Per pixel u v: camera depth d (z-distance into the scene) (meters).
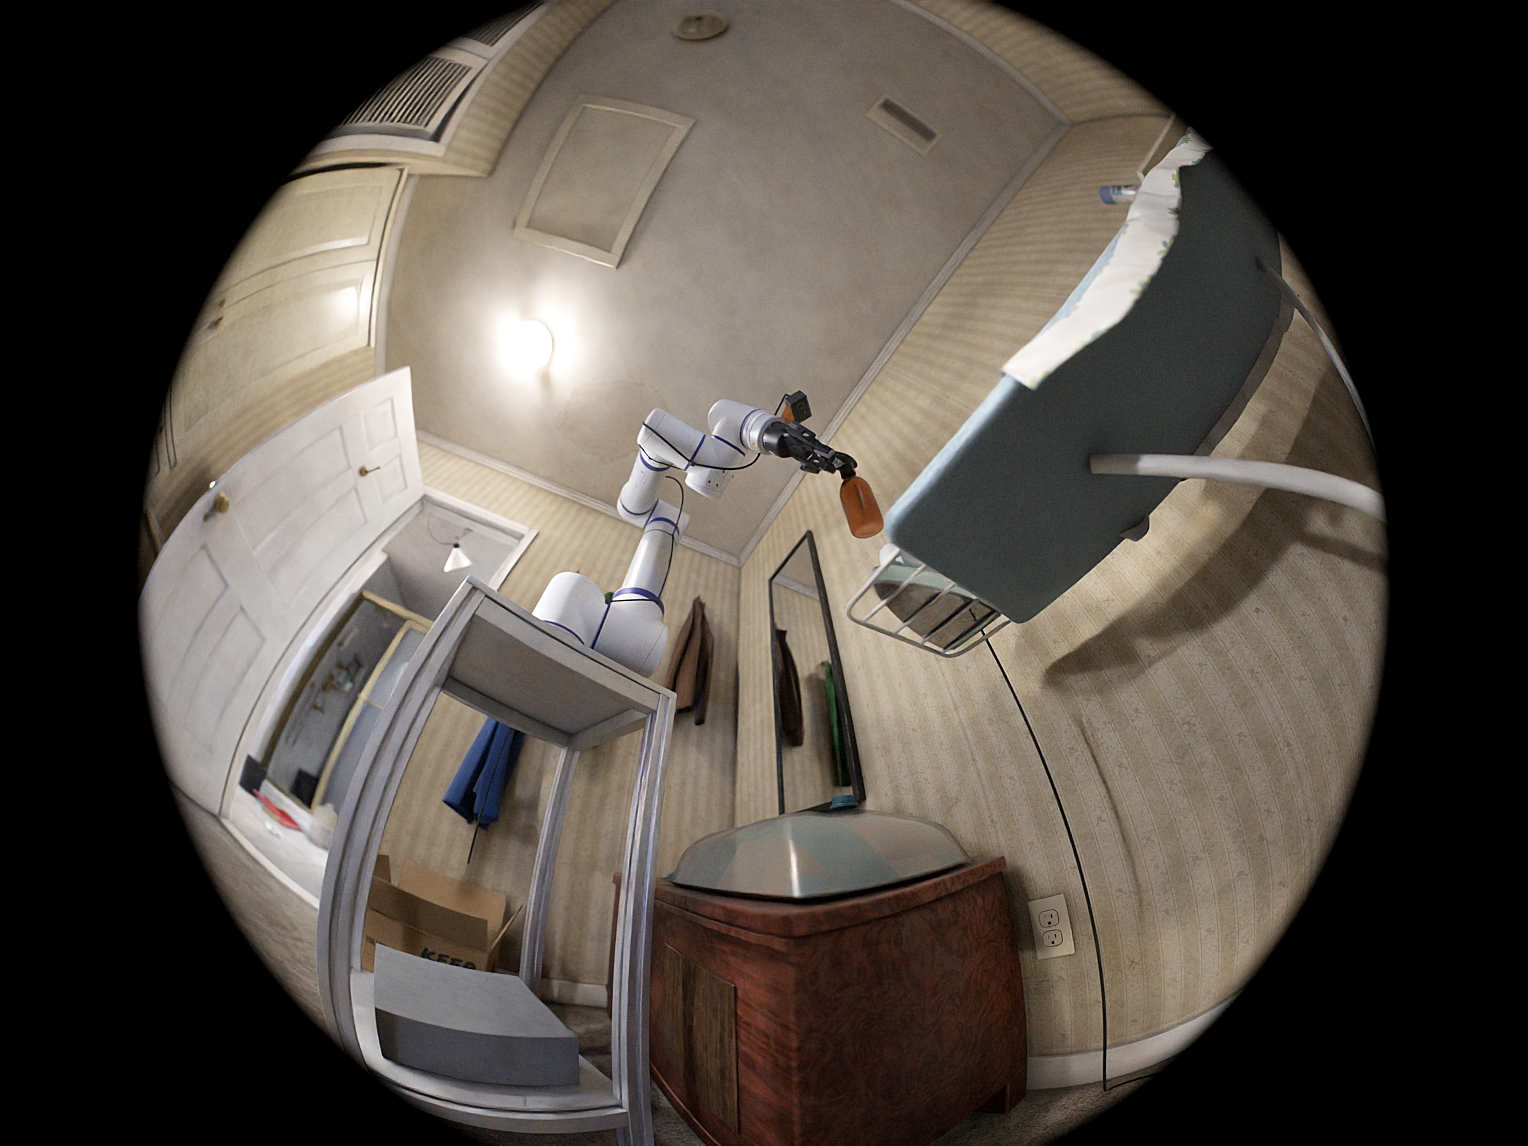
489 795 0.765
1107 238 0.410
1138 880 0.211
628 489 1.038
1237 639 0.209
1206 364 0.155
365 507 0.970
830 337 1.495
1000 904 0.343
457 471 1.649
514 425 1.703
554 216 0.936
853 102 0.596
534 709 0.704
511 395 1.571
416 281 0.931
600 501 2.141
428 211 0.655
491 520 1.595
